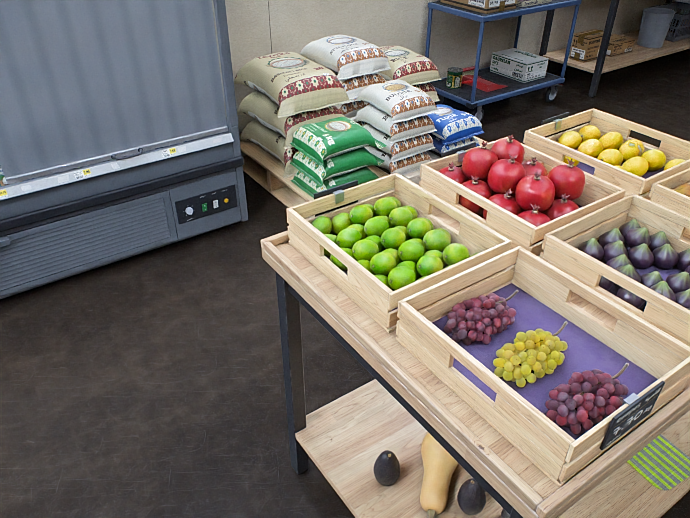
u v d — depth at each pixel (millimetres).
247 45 3289
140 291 2480
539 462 844
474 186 1394
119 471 1762
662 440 1616
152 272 2592
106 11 2125
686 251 1230
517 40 4448
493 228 1322
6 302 2417
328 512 1655
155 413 1944
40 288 2495
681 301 1108
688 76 4867
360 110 3083
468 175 1435
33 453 1814
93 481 1734
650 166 1601
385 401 1730
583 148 1656
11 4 1952
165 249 2741
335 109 3054
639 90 4579
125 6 2153
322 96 2934
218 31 2366
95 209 2415
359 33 3677
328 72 2959
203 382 2058
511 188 1356
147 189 2483
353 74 3157
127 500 1684
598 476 836
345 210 1383
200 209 2699
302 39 3469
